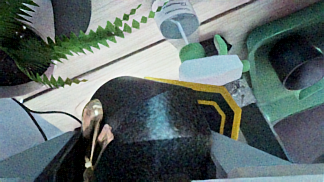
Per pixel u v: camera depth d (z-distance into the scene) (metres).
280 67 0.571
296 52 0.551
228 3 0.492
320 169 0.057
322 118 1.475
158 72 0.591
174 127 0.071
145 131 0.072
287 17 0.532
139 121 0.074
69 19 0.420
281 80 0.575
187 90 0.081
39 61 0.253
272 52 0.600
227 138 0.088
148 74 0.589
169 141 0.070
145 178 0.071
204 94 0.135
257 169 0.057
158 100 0.076
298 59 0.539
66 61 0.512
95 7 0.441
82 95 0.594
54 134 2.059
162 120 0.073
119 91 0.092
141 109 0.075
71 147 0.085
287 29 0.493
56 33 0.434
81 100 0.605
